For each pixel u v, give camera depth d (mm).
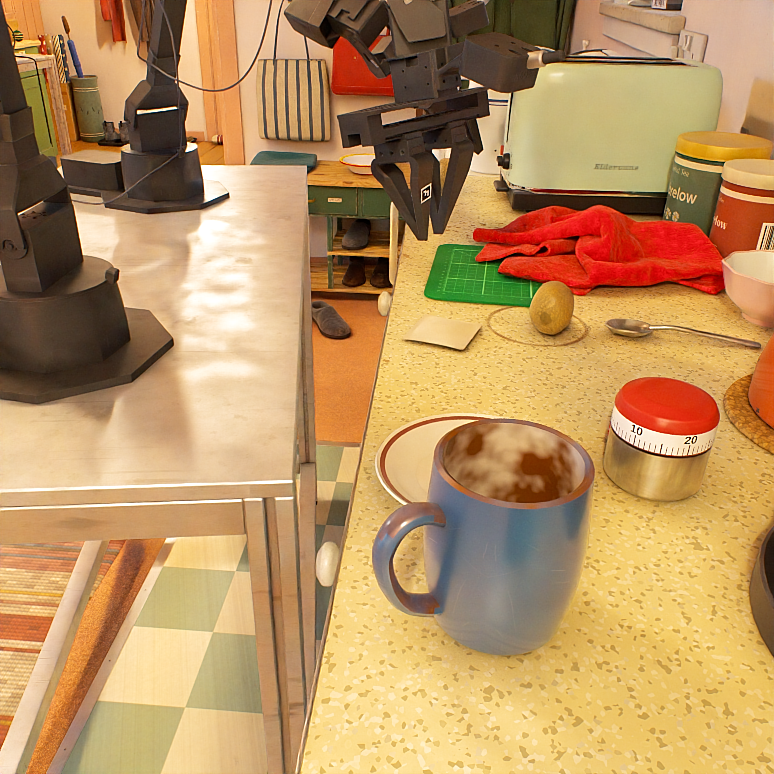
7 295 686
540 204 1054
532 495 403
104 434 637
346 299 3127
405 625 390
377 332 2847
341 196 2880
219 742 1324
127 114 1199
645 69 972
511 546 330
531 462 392
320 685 356
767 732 339
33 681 1259
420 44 590
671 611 402
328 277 3048
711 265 819
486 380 626
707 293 811
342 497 1948
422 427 536
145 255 1034
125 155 1225
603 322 737
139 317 829
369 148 3122
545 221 922
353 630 386
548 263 823
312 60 2932
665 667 369
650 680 362
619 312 760
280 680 702
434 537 355
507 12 2781
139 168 1219
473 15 896
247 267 1001
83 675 1446
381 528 342
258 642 666
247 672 1457
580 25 2616
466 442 383
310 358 1698
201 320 847
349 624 389
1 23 636
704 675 366
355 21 882
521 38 2812
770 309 708
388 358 658
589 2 2466
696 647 381
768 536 422
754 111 1087
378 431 553
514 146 1044
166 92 1198
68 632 1355
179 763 1288
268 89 2974
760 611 388
